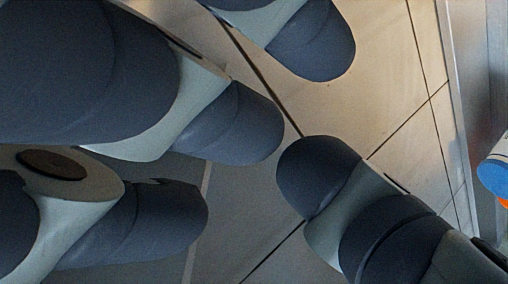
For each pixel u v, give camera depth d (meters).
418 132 0.526
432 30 0.461
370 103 0.410
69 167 0.059
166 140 0.061
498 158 0.581
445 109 0.571
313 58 0.079
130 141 0.055
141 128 0.051
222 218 0.302
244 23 0.059
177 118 0.059
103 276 0.140
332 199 0.088
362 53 0.370
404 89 0.456
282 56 0.076
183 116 0.060
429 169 0.602
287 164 0.092
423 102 0.507
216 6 0.054
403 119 0.479
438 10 0.444
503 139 0.622
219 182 0.287
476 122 0.645
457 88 0.538
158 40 0.051
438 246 0.069
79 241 0.059
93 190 0.058
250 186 0.314
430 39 0.464
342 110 0.375
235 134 0.072
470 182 0.749
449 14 0.441
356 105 0.391
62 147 0.063
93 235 0.060
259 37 0.063
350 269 0.075
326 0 0.074
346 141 0.399
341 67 0.088
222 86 0.064
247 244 0.334
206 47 0.243
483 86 0.612
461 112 0.579
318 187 0.088
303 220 0.387
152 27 0.051
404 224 0.076
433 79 0.507
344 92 0.368
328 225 0.083
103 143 0.052
